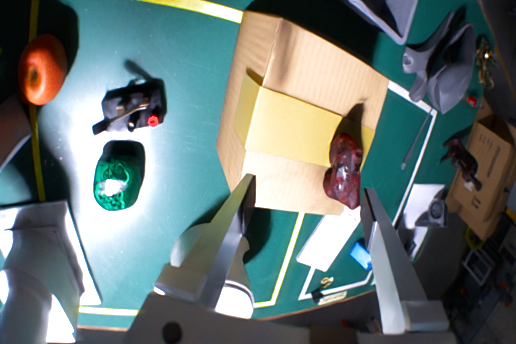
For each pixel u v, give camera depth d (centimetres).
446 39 39.3
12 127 16.3
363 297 248.1
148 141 30.2
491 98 210.2
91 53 22.7
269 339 6.2
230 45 29.4
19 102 18.0
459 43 37.5
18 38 16.9
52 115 23.0
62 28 19.7
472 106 58.1
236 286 32.6
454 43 37.1
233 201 13.5
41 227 26.1
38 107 21.6
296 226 47.1
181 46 27.1
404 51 39.2
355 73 23.9
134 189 29.2
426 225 63.9
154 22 24.6
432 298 416.9
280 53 20.3
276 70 20.8
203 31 27.4
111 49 23.7
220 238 11.0
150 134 30.0
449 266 379.2
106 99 24.8
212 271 9.6
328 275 59.2
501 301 368.5
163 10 24.4
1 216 22.3
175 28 25.9
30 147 22.7
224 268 11.2
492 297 396.3
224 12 27.3
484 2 144.1
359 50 36.4
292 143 24.3
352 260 60.8
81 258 31.4
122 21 22.9
